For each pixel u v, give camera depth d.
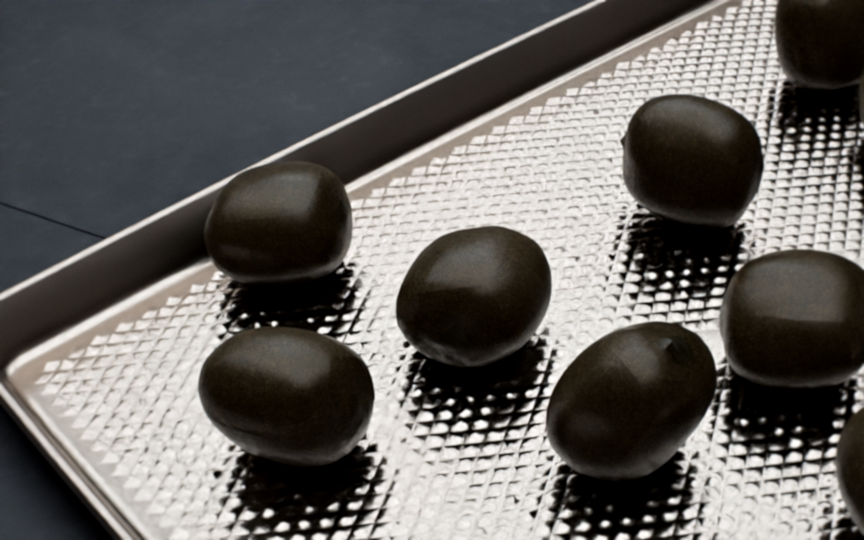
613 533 0.414
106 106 0.606
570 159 0.555
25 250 0.533
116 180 0.564
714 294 0.491
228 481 0.438
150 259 0.507
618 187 0.539
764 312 0.433
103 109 0.604
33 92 0.620
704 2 0.639
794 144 0.556
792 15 0.558
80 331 0.494
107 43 0.648
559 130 0.570
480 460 0.439
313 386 0.409
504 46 0.580
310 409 0.409
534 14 0.643
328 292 0.503
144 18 0.663
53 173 0.571
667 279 0.498
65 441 0.454
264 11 0.660
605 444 0.403
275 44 0.636
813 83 0.569
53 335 0.490
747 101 0.580
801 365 0.429
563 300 0.493
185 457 0.446
